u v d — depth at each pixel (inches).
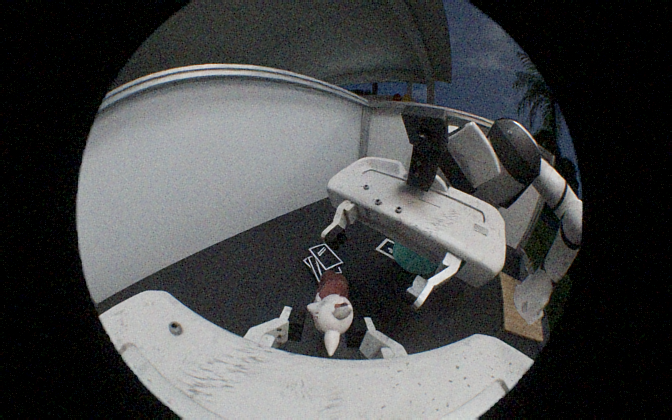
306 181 27.25
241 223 20.16
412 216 4.49
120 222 5.50
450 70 47.22
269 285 13.39
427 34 25.26
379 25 29.88
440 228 3.85
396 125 28.96
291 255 17.48
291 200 26.19
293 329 2.86
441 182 4.77
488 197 5.54
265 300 11.82
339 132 28.75
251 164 18.37
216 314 9.26
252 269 14.88
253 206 20.90
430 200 4.74
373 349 2.50
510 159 3.41
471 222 3.56
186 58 27.10
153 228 9.77
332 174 31.99
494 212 3.35
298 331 2.86
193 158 12.08
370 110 31.20
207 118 11.41
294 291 13.14
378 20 26.31
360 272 15.65
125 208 6.03
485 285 11.42
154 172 8.60
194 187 13.32
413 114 3.48
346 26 34.48
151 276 9.35
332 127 26.81
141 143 6.06
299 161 24.39
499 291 9.75
